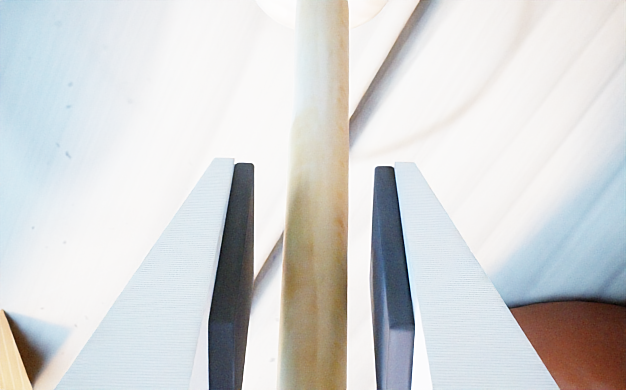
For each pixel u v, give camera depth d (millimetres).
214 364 97
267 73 210
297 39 153
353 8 169
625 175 225
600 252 238
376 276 115
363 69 209
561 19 202
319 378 112
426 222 109
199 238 104
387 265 104
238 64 208
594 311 242
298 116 140
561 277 243
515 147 220
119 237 237
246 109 215
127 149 222
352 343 257
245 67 209
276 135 219
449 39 205
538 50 206
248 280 117
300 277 121
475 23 202
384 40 205
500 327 90
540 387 82
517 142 220
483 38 204
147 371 83
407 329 95
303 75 146
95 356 85
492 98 213
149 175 226
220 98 213
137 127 218
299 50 150
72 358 261
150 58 208
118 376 82
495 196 229
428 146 220
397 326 95
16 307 250
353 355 260
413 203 113
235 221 111
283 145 221
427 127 218
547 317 240
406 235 107
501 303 94
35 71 210
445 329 90
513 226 234
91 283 245
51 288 247
